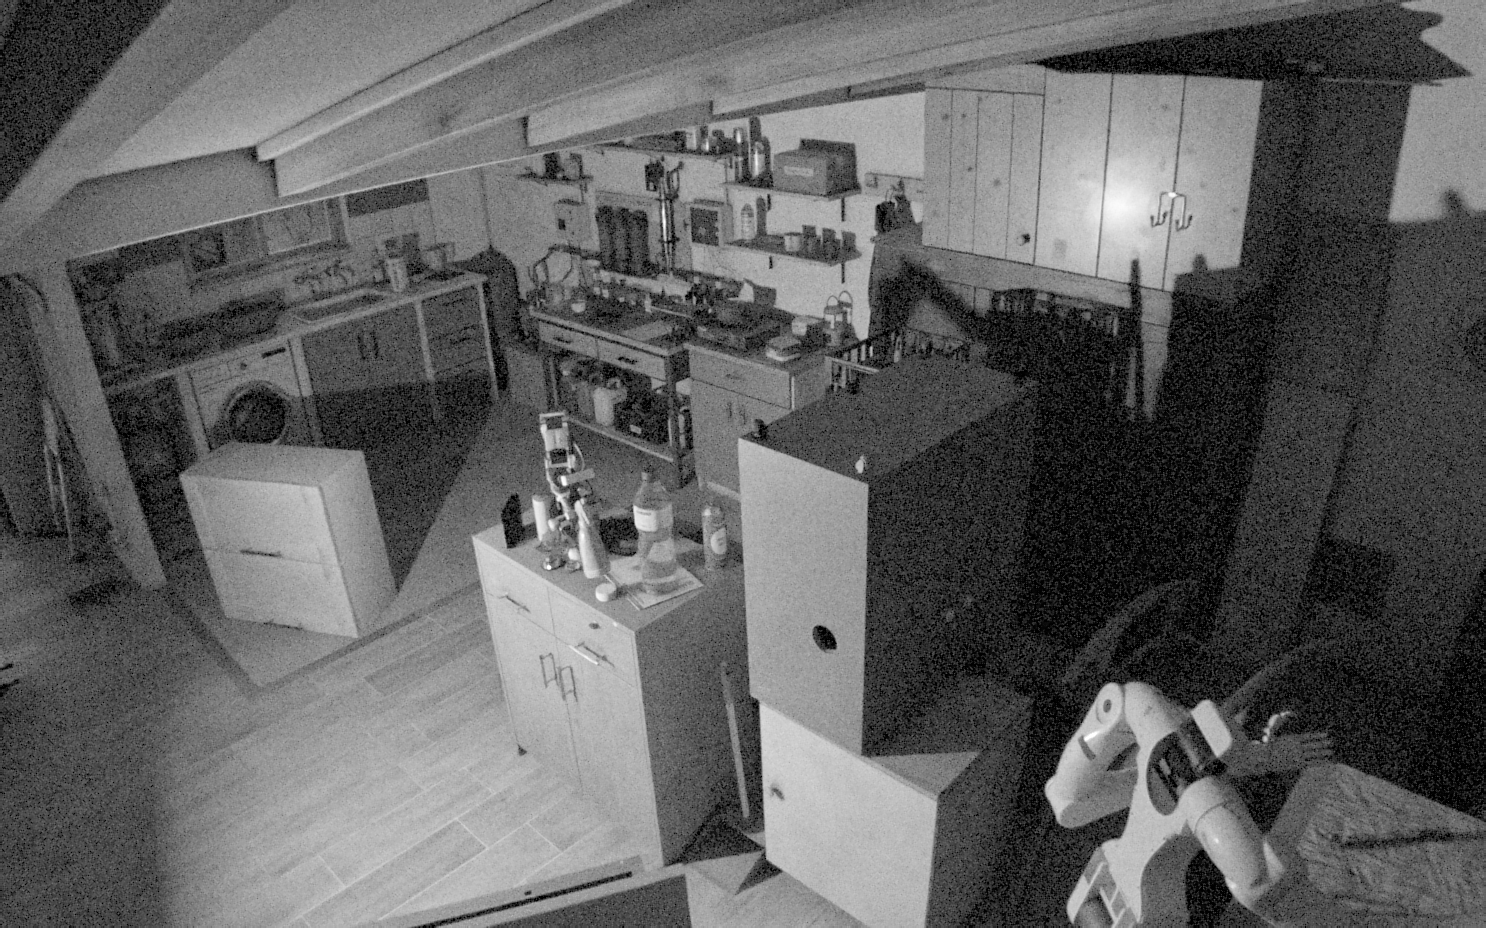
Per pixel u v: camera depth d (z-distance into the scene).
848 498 2.181
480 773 3.465
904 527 2.297
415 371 6.156
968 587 2.655
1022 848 3.052
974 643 2.796
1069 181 3.242
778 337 4.733
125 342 5.141
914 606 2.450
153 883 2.972
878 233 4.374
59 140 0.631
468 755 3.552
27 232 1.764
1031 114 3.246
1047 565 3.880
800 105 3.322
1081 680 3.796
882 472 2.173
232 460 4.170
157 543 5.063
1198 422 3.225
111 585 4.628
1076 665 2.400
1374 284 3.146
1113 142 3.083
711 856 3.088
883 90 3.630
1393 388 3.248
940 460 2.335
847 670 2.393
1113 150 3.093
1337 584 3.628
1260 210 2.977
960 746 2.493
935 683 2.678
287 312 5.814
